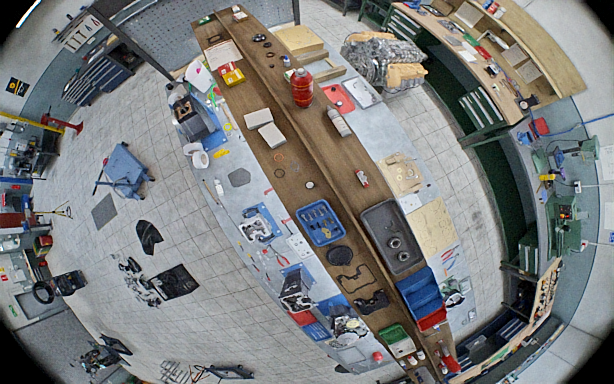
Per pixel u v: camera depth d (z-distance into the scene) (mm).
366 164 636
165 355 1767
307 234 621
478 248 1934
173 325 1848
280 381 1765
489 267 1910
